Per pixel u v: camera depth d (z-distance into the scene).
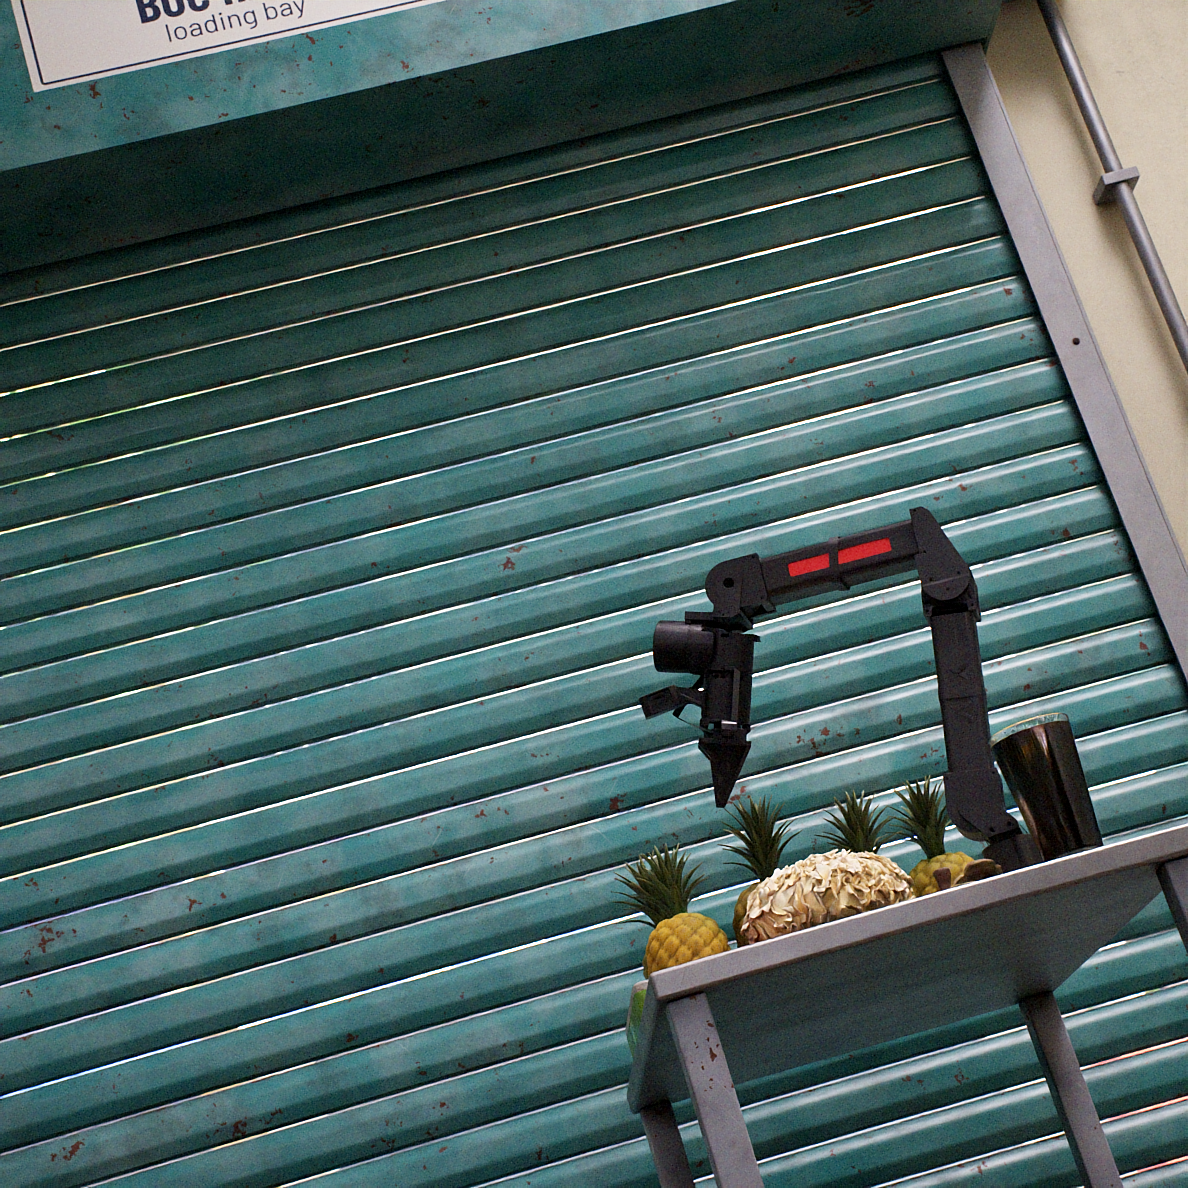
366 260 3.664
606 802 3.352
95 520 3.488
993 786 2.560
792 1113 3.201
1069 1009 3.265
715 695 2.683
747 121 3.758
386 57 3.422
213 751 3.366
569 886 3.310
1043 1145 3.199
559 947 3.277
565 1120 3.192
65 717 3.383
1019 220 3.671
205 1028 3.232
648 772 3.366
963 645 2.616
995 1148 3.199
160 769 3.357
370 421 3.554
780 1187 3.166
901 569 2.690
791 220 3.689
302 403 3.568
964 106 3.742
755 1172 2.208
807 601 3.469
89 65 3.406
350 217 3.684
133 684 3.406
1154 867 2.339
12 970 3.254
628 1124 3.193
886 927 2.282
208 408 3.556
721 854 3.326
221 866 3.314
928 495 3.528
